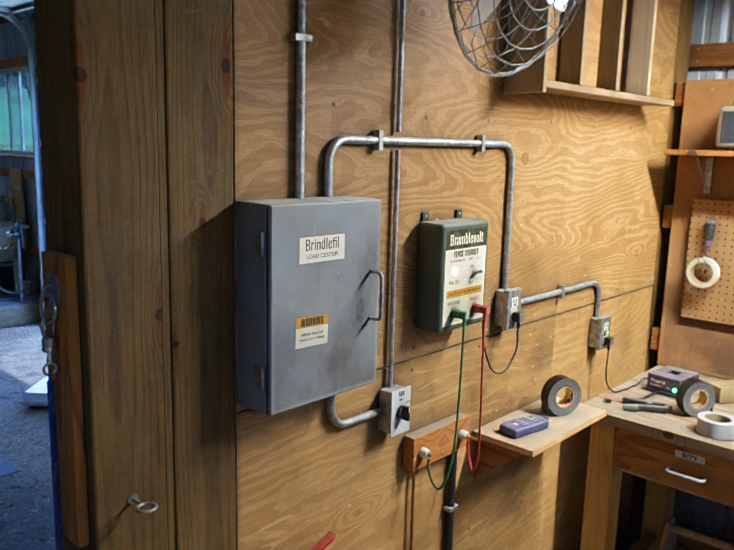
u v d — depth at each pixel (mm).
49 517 3405
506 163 2030
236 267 1393
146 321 1266
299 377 1416
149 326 1272
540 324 2307
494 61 1918
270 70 1386
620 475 2515
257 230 1335
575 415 2235
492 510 2252
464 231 1785
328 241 1421
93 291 1186
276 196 1440
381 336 1739
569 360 2494
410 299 1801
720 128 2570
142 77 1196
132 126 1195
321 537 1685
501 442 2029
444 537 2072
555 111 2186
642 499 3213
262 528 1543
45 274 1225
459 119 1843
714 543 2450
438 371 1934
